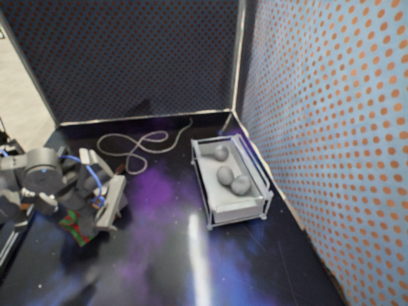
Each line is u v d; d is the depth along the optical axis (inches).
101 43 37.88
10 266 23.28
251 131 40.69
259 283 22.22
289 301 21.00
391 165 15.17
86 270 23.04
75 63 39.32
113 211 17.78
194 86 46.35
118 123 46.60
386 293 16.58
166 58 41.48
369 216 17.55
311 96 22.68
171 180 33.51
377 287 17.37
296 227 27.33
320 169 23.19
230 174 29.53
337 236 21.28
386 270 16.52
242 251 24.83
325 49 19.98
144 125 46.07
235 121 47.76
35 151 14.84
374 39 15.58
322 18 19.87
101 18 35.63
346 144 19.11
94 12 34.87
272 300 21.05
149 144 40.77
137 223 27.54
